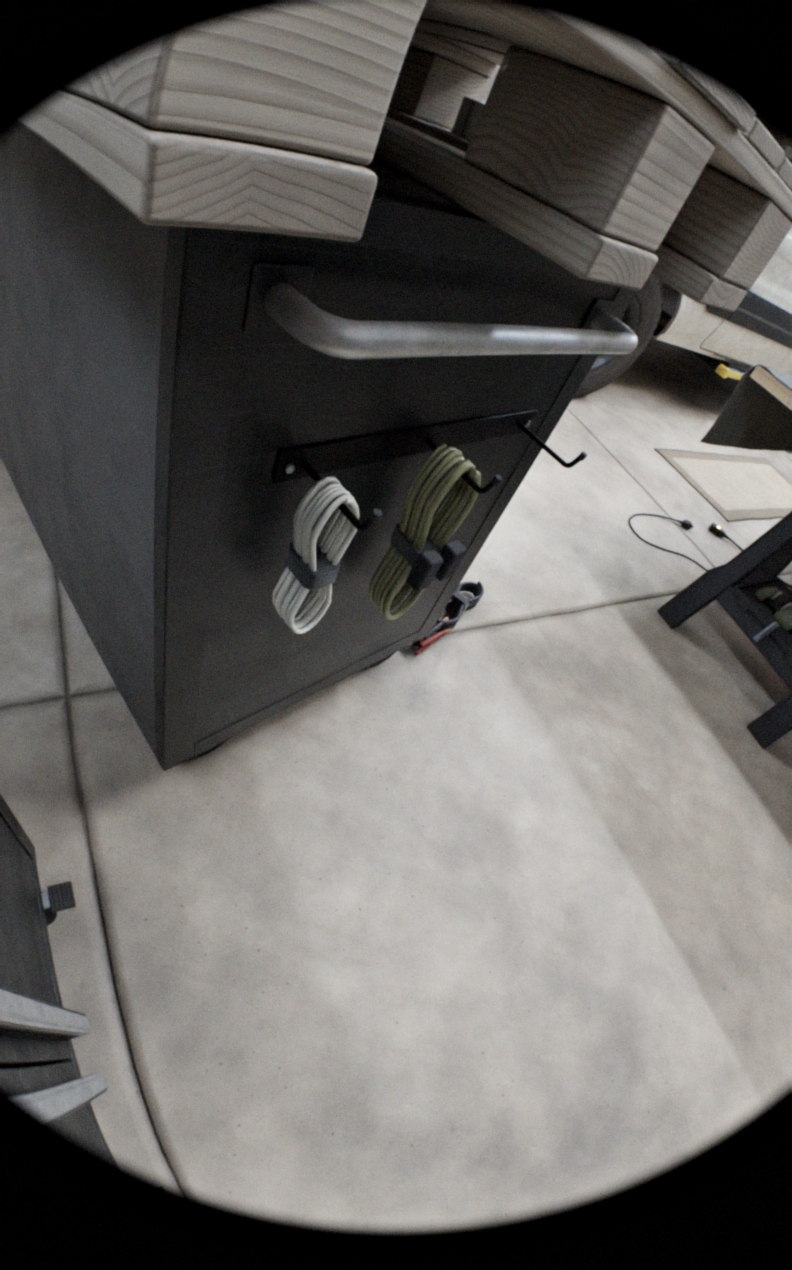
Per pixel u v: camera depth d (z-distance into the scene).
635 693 1.539
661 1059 0.904
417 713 1.244
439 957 0.921
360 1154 0.690
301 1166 0.657
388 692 1.255
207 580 0.537
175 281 0.312
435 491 0.582
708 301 0.524
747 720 1.637
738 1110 0.857
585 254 0.342
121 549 0.579
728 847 1.286
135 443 0.446
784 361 3.389
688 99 0.272
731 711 1.637
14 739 0.912
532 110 0.327
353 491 0.590
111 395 0.455
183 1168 0.606
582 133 0.312
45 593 1.119
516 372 0.622
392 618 0.749
